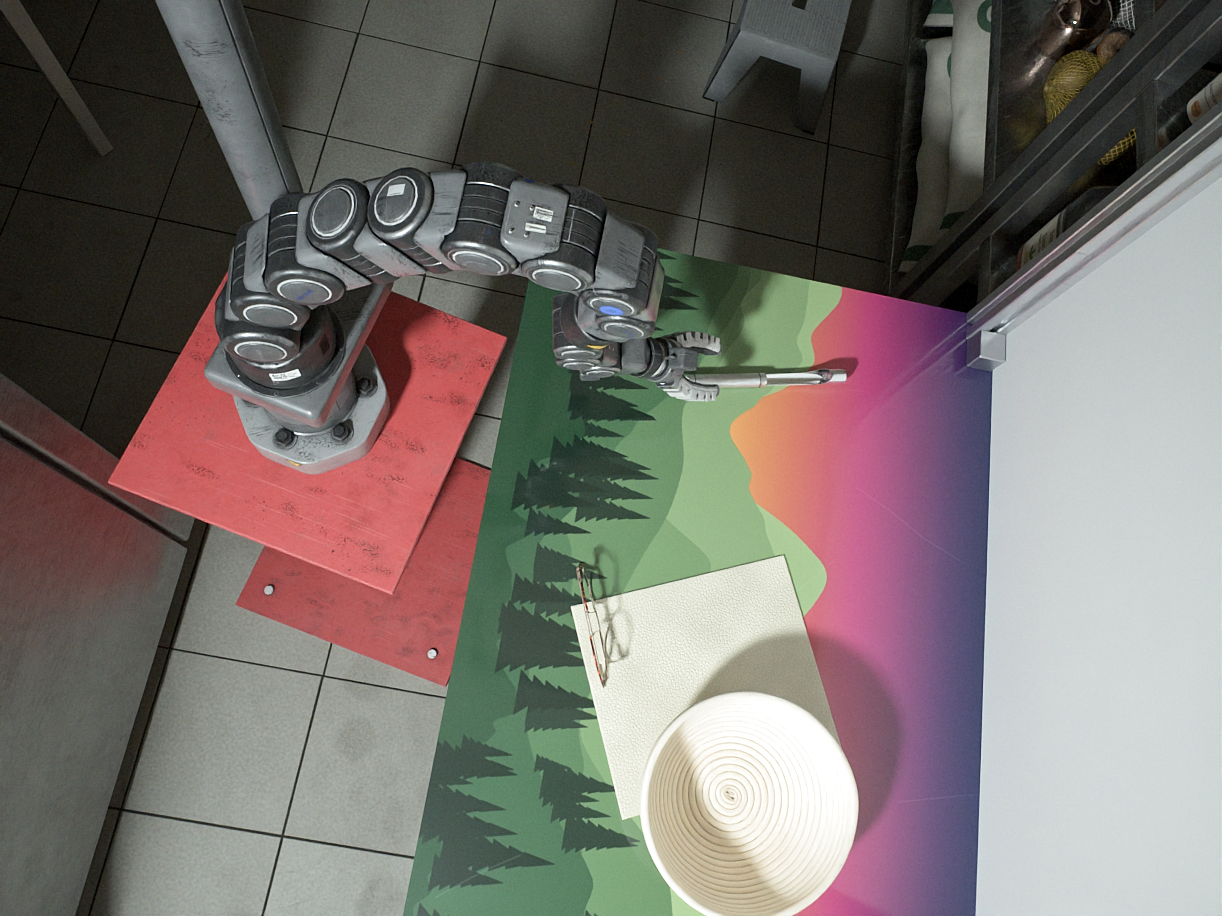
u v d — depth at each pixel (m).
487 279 2.086
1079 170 1.401
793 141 2.306
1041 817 0.938
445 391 1.086
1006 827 0.995
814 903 1.002
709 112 2.296
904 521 1.141
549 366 1.132
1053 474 1.032
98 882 1.653
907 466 1.162
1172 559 0.821
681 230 2.191
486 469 1.950
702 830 0.998
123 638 1.510
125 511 1.462
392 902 1.709
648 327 0.724
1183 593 0.800
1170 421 0.857
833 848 0.958
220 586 1.822
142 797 1.700
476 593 1.044
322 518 1.025
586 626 1.048
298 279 0.685
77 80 2.084
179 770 1.721
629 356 0.949
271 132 0.720
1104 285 1.001
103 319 1.939
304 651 1.810
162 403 1.036
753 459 1.136
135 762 1.716
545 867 0.974
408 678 1.824
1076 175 1.413
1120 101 1.277
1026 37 1.734
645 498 1.102
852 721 1.063
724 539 1.102
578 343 0.804
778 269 2.198
